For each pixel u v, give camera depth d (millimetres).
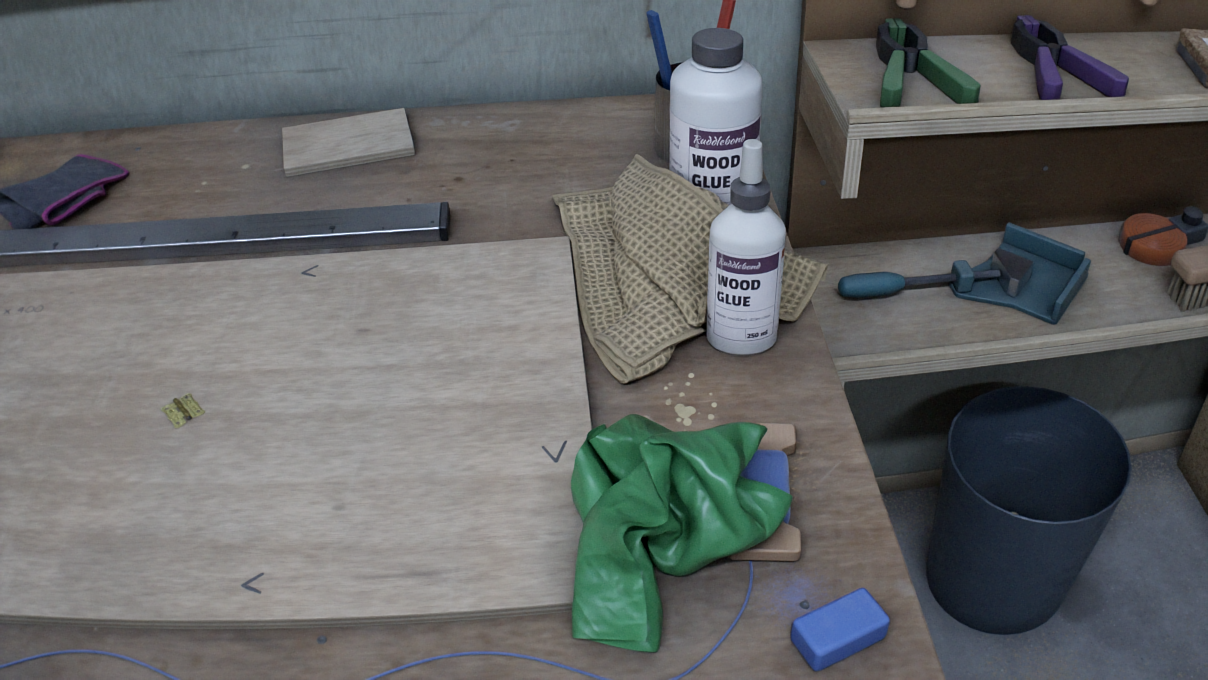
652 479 630
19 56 1106
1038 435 1556
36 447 712
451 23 1171
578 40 1204
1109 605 1511
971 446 1555
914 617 635
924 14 1220
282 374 800
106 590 609
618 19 1197
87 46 1116
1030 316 1262
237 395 777
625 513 625
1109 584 1546
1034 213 1407
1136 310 1269
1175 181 1414
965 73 1095
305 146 1099
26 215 963
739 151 913
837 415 793
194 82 1162
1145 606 1503
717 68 886
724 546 638
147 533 655
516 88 1227
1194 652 1418
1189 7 1261
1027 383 1624
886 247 1384
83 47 1115
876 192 1351
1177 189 1422
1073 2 1236
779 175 1342
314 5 1135
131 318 849
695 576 665
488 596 633
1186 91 1133
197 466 712
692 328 855
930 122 1064
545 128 1159
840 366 1178
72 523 654
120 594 608
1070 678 1402
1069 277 1317
